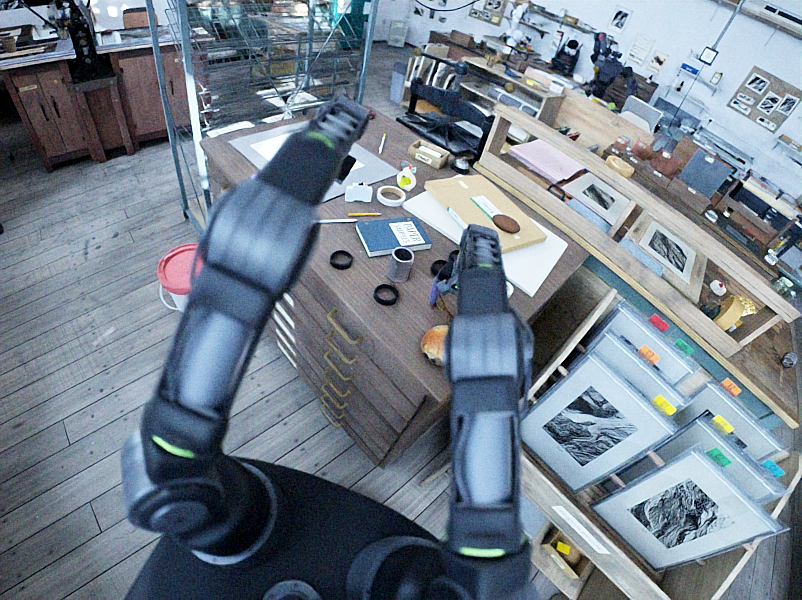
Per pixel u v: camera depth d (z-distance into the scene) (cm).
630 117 275.9
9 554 90.5
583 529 79.2
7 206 203.7
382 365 92.1
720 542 67.0
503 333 37.7
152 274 191.1
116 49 206.7
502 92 329.6
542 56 519.4
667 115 405.2
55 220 203.8
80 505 108.9
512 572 29.5
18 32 265.4
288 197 30.5
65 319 159.5
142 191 238.3
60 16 308.2
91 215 213.2
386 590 37.5
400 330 86.9
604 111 288.3
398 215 116.7
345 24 547.4
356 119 51.1
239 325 30.9
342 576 44.4
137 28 248.2
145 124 264.1
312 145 35.2
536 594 30.3
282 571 43.4
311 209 30.9
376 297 90.5
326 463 144.0
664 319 117.5
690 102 389.8
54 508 105.2
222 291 28.7
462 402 37.0
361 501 52.6
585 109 301.5
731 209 227.6
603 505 90.1
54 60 185.8
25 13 287.2
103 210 218.4
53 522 102.1
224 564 39.4
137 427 135.2
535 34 508.1
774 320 85.8
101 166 251.7
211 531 36.6
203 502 33.2
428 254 106.7
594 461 89.9
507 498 33.7
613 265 124.8
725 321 99.0
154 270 193.2
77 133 232.0
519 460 33.5
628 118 277.7
